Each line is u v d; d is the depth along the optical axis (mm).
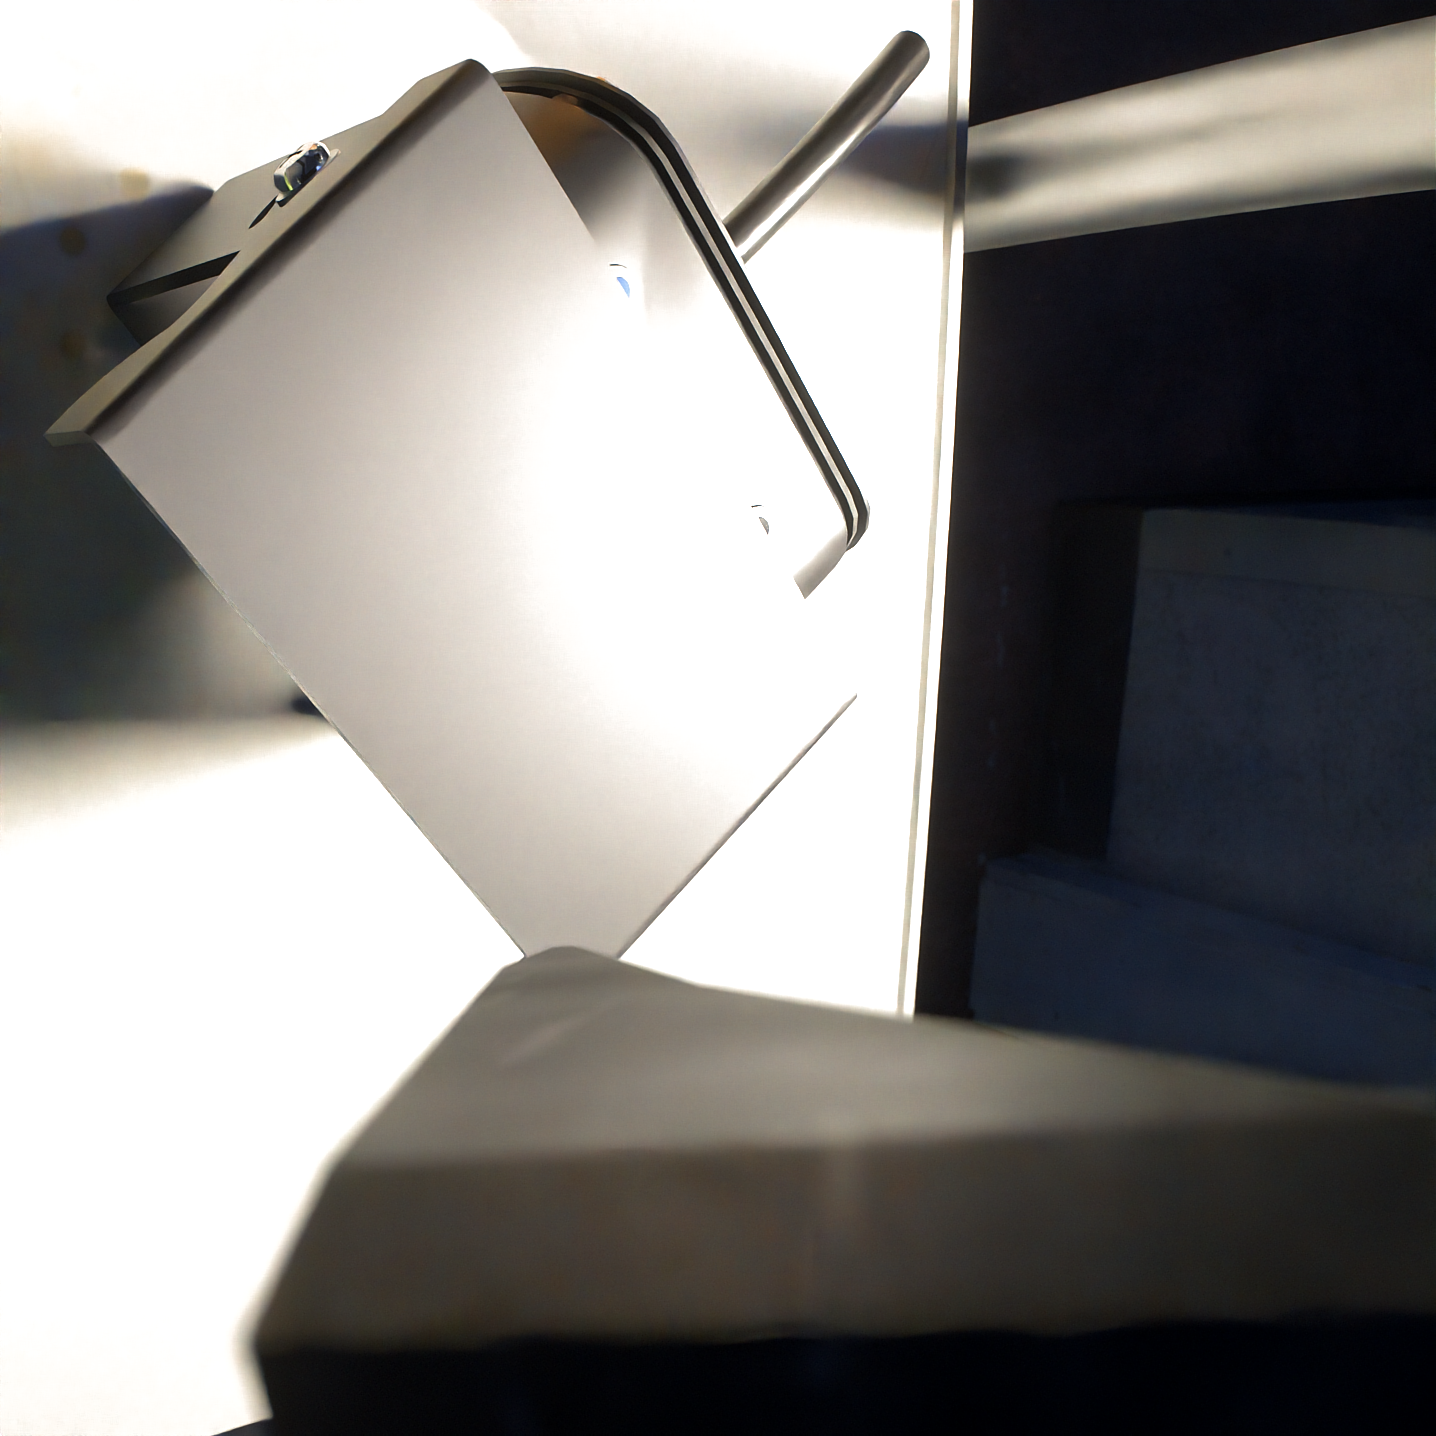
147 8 201
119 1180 265
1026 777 1582
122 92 204
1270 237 1479
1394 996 1234
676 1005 58
